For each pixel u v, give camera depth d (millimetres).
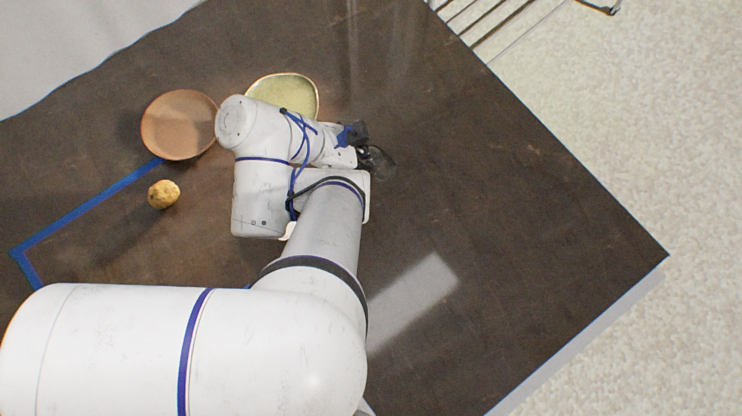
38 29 1340
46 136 1464
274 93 1495
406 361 1279
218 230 1380
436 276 1343
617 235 1376
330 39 1561
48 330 445
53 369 433
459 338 1296
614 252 1362
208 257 1358
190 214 1394
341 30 1571
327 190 895
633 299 1328
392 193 1412
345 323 480
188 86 1512
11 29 1297
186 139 1453
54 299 468
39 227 1383
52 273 1345
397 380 1265
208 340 441
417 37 1563
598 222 1387
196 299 472
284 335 444
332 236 696
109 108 1490
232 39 1561
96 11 1408
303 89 1499
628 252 1362
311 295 494
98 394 432
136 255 1360
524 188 1416
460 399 1252
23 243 1369
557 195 1410
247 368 433
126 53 1546
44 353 437
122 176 1427
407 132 1467
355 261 705
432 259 1357
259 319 454
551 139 1461
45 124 1475
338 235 710
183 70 1528
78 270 1348
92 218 1390
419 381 1265
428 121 1478
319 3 1600
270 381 431
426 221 1388
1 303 1322
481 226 1384
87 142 1458
